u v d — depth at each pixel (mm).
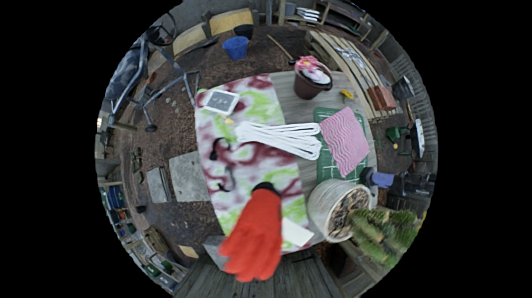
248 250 100
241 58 1099
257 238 120
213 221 990
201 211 1001
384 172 1005
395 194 772
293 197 288
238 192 289
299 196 288
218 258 654
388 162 1012
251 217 144
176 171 816
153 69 1117
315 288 320
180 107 1069
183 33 939
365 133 295
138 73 225
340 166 288
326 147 293
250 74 1086
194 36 1046
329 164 290
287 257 856
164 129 1057
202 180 811
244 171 292
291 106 304
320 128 287
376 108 597
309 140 282
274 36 1144
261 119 301
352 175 287
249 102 304
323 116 299
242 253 94
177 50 1119
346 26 1049
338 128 295
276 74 311
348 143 291
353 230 128
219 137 279
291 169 292
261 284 495
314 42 785
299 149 296
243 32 925
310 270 570
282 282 497
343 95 307
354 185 177
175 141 1044
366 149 291
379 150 1025
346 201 165
